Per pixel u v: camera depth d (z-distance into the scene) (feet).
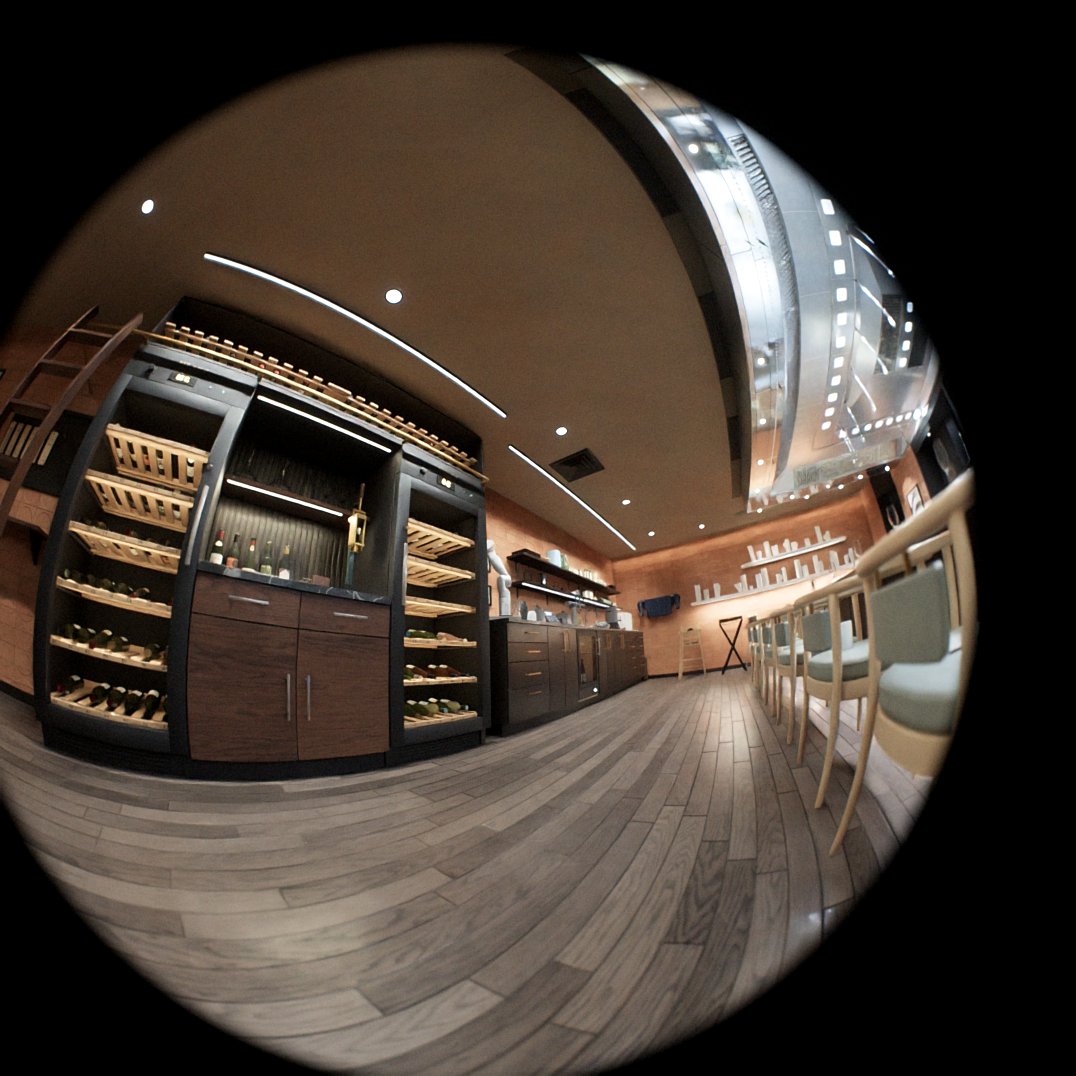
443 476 7.211
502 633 7.779
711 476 9.966
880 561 0.561
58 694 1.444
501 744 6.467
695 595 16.090
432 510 7.767
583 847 2.142
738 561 14.328
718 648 14.389
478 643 7.026
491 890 1.654
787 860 0.712
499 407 7.749
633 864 1.662
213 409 3.637
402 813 3.102
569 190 2.330
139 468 3.555
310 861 1.799
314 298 4.233
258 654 3.752
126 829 0.939
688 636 15.924
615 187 2.047
